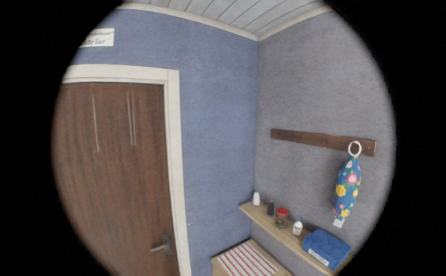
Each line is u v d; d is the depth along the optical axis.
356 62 0.575
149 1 0.644
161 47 0.752
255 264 1.053
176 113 0.843
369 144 0.564
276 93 0.991
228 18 0.847
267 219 0.980
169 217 0.953
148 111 0.798
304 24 0.754
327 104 0.721
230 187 1.147
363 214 0.597
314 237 0.709
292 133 0.900
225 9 0.760
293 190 0.942
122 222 0.803
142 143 0.807
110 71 0.644
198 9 0.756
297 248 0.728
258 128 1.166
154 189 0.878
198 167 0.979
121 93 0.715
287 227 0.895
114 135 0.729
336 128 0.696
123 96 0.723
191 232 1.029
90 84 0.634
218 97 0.975
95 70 0.609
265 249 1.200
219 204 1.118
